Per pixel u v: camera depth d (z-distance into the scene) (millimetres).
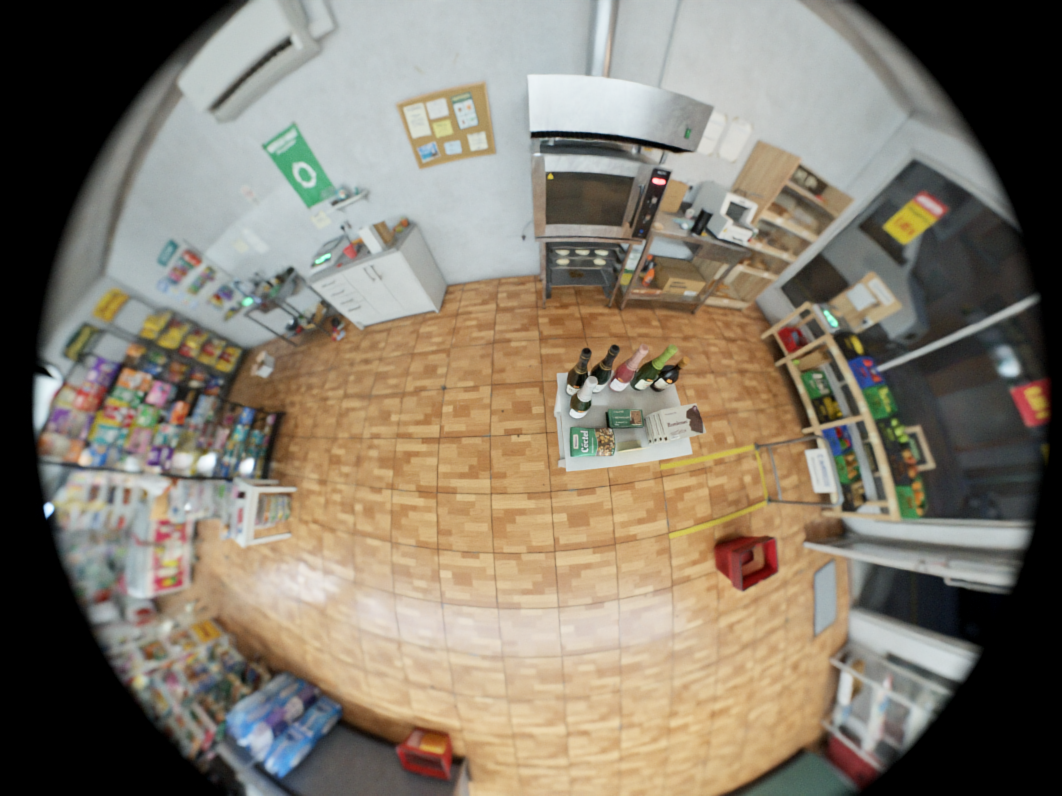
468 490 1334
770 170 638
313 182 735
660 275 1711
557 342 1771
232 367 1802
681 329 1829
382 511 1256
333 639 776
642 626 922
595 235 1130
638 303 1958
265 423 1536
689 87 449
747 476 1269
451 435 1484
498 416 1533
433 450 1441
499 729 582
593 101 388
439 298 1971
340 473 1354
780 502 1046
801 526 1030
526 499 1309
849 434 995
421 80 435
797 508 1099
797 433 1363
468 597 1044
